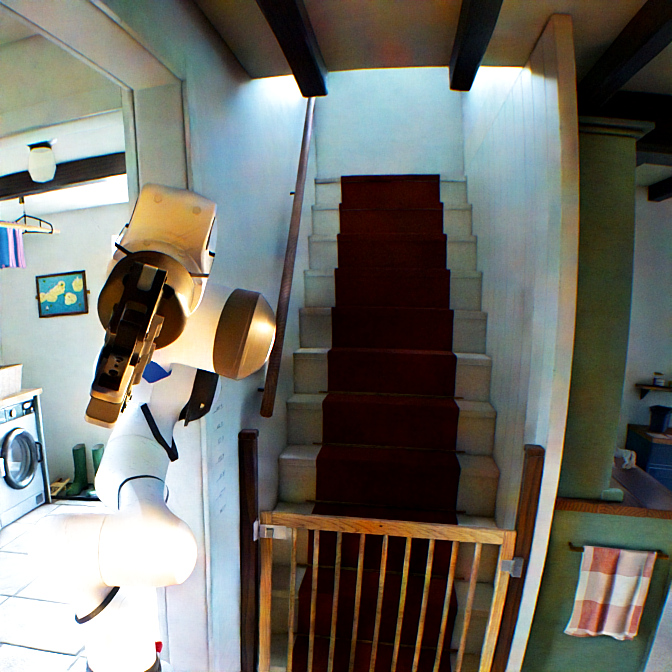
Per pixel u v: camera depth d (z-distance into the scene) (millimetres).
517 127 1620
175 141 1213
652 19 891
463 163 3011
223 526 1747
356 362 2621
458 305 2714
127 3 851
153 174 1260
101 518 882
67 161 2755
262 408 1923
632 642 1661
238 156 1632
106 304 472
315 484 2490
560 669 1787
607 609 1607
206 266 499
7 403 4004
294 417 2621
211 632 1680
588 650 1728
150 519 864
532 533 1609
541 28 1153
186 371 982
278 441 2482
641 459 2987
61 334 4652
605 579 1576
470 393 2491
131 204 1413
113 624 904
